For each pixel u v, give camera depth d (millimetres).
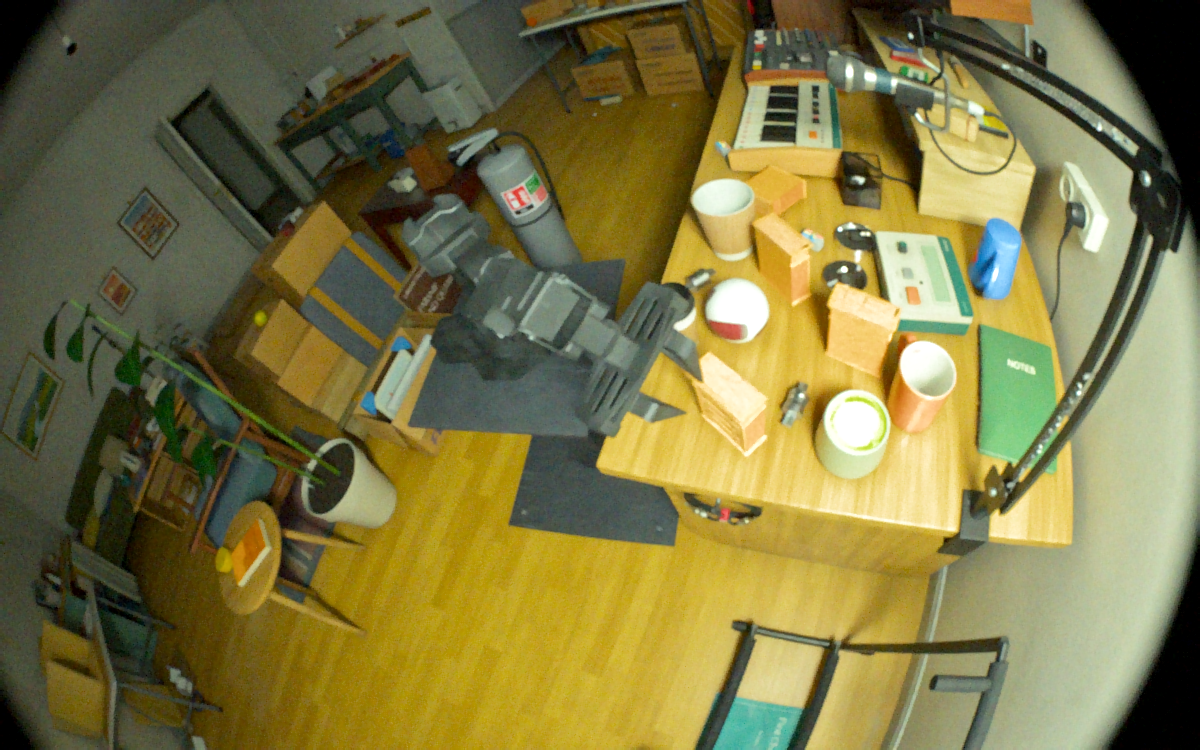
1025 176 417
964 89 531
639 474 609
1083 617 217
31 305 1773
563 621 1248
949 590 749
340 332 1976
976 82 530
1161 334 139
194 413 2673
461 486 1633
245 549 1162
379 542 1639
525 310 359
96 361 2573
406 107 3804
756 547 1061
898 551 736
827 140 721
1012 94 421
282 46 3190
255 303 3554
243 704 1434
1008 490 315
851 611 956
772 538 937
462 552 1490
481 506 1558
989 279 451
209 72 2823
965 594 649
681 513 1011
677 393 650
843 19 979
